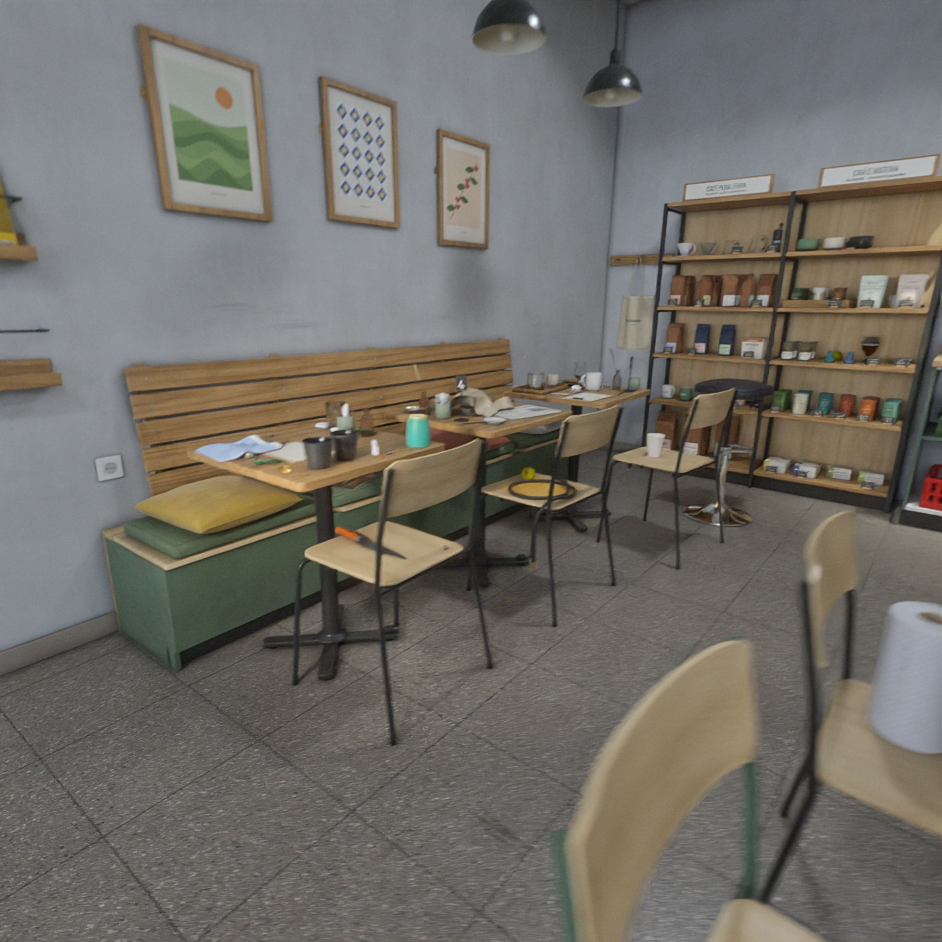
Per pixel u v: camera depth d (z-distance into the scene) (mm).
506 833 1449
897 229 3616
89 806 1523
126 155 2049
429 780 1601
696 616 2439
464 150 3269
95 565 2203
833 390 3986
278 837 1435
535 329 4133
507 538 3201
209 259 2320
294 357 2647
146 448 2202
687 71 4135
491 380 3739
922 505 3390
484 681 2010
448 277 3366
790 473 4025
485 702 1909
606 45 4175
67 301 1991
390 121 2853
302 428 2283
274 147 2444
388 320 3078
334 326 2824
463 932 1230
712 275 4128
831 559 1180
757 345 3951
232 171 2319
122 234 2079
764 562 2952
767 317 4132
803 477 3894
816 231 3860
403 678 2022
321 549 1916
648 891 1317
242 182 2356
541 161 3840
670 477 4330
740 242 4137
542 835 1445
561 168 4025
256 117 2349
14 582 2021
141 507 2121
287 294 2604
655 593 2624
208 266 2322
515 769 1641
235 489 2129
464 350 3527
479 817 1490
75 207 1964
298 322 2671
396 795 1553
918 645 1057
